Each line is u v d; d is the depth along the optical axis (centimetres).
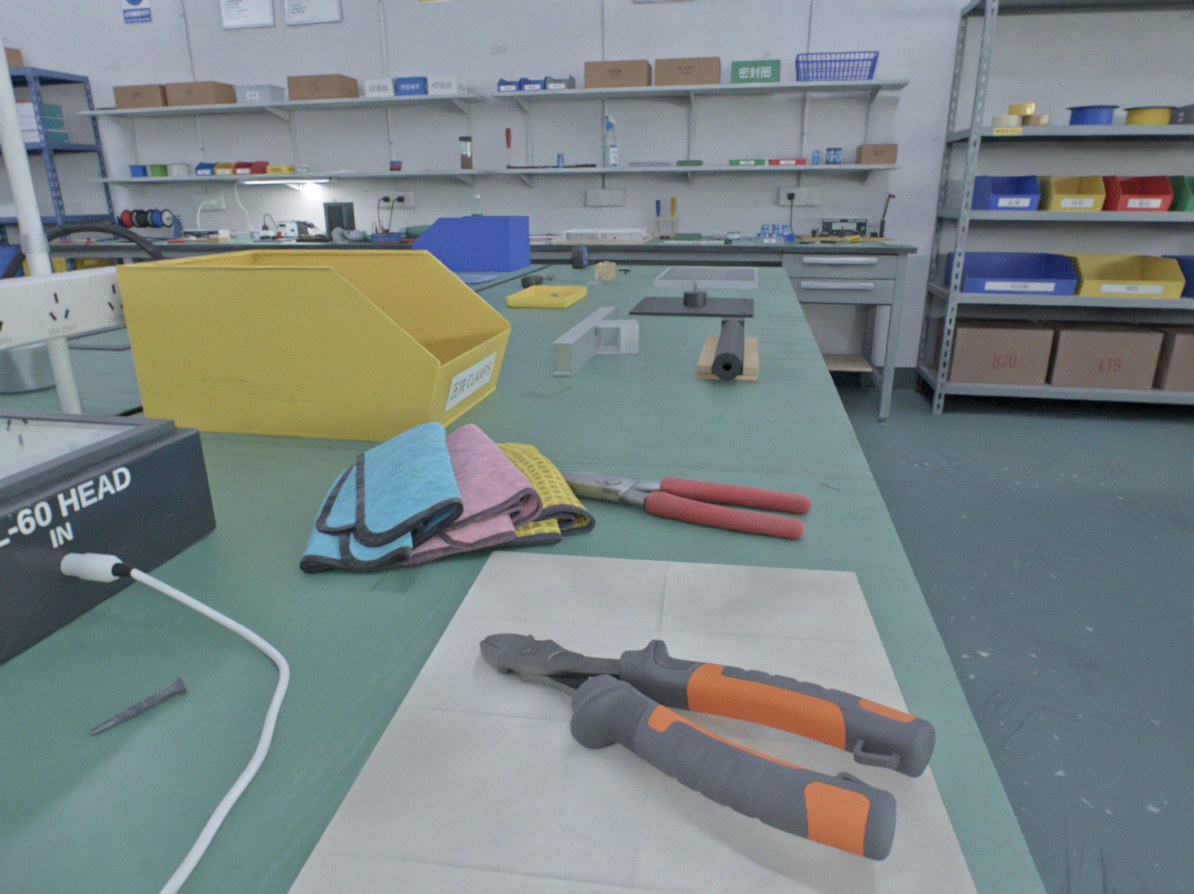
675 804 26.3
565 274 207.0
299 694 32.4
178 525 45.0
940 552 217.5
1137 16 329.3
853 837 22.1
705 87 350.3
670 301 148.0
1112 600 190.5
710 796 24.8
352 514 46.6
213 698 32.2
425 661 34.7
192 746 29.3
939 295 355.6
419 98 377.8
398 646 35.9
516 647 33.7
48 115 419.6
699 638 36.2
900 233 377.3
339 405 65.7
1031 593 194.5
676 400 78.7
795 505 49.9
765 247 321.7
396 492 45.6
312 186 430.9
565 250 339.2
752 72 346.9
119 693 32.5
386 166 418.7
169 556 44.4
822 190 378.2
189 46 419.2
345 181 426.0
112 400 80.7
